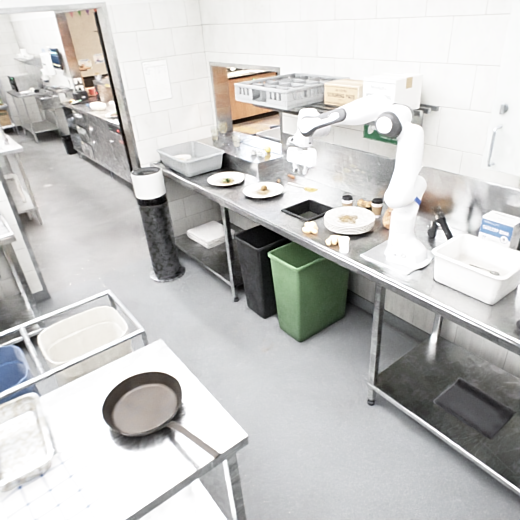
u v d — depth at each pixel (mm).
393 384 2405
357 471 2158
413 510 1976
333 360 2836
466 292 1848
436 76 2184
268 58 3124
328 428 2386
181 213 4186
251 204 2873
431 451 2225
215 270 3589
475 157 2173
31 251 3470
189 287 3705
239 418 2485
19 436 1373
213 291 3627
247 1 3084
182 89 3735
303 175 3249
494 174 2128
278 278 2873
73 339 2060
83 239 4658
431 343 2667
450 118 2204
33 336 3267
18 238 3378
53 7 2965
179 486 1213
